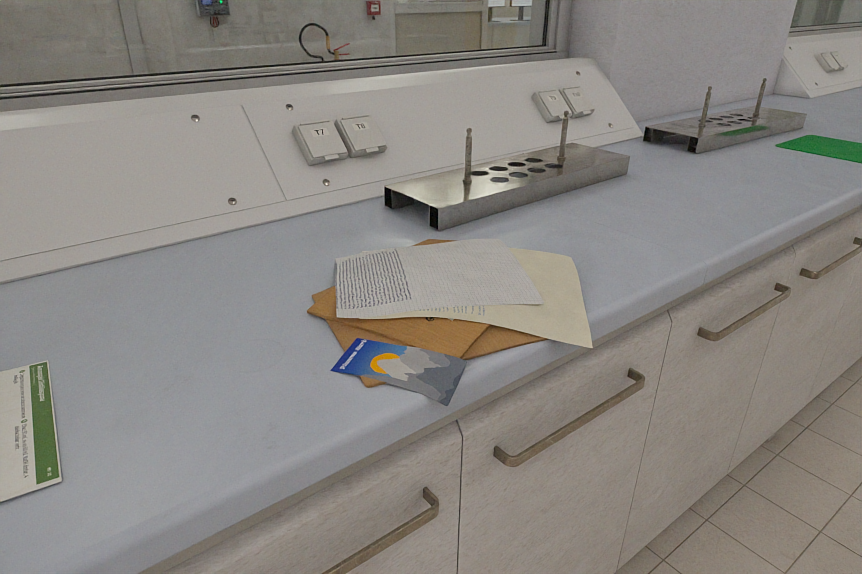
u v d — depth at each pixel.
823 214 1.119
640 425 1.036
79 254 0.862
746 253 0.959
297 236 0.965
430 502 0.698
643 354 0.940
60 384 0.606
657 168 1.340
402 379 0.612
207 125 1.042
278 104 1.127
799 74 2.234
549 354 0.703
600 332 0.759
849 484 1.675
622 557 1.228
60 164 0.903
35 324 0.711
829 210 1.131
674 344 0.999
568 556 1.050
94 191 0.908
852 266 1.499
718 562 1.445
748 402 1.376
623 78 1.689
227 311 0.743
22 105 0.986
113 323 0.715
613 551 1.182
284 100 1.137
